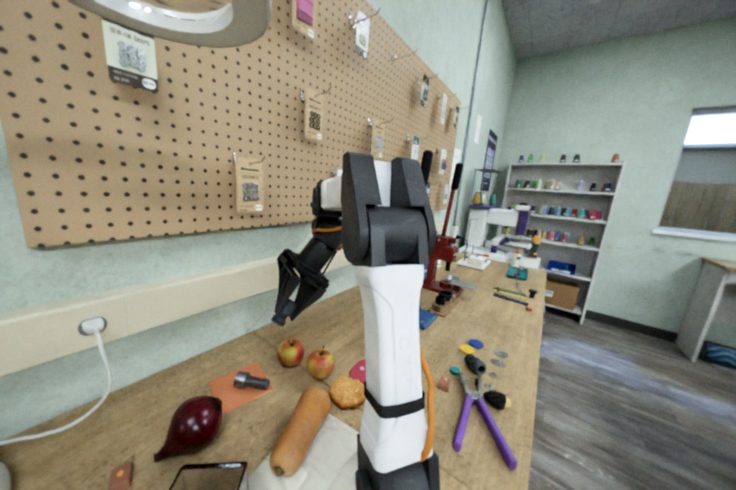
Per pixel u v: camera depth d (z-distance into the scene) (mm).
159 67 439
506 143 3094
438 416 481
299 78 662
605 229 2481
